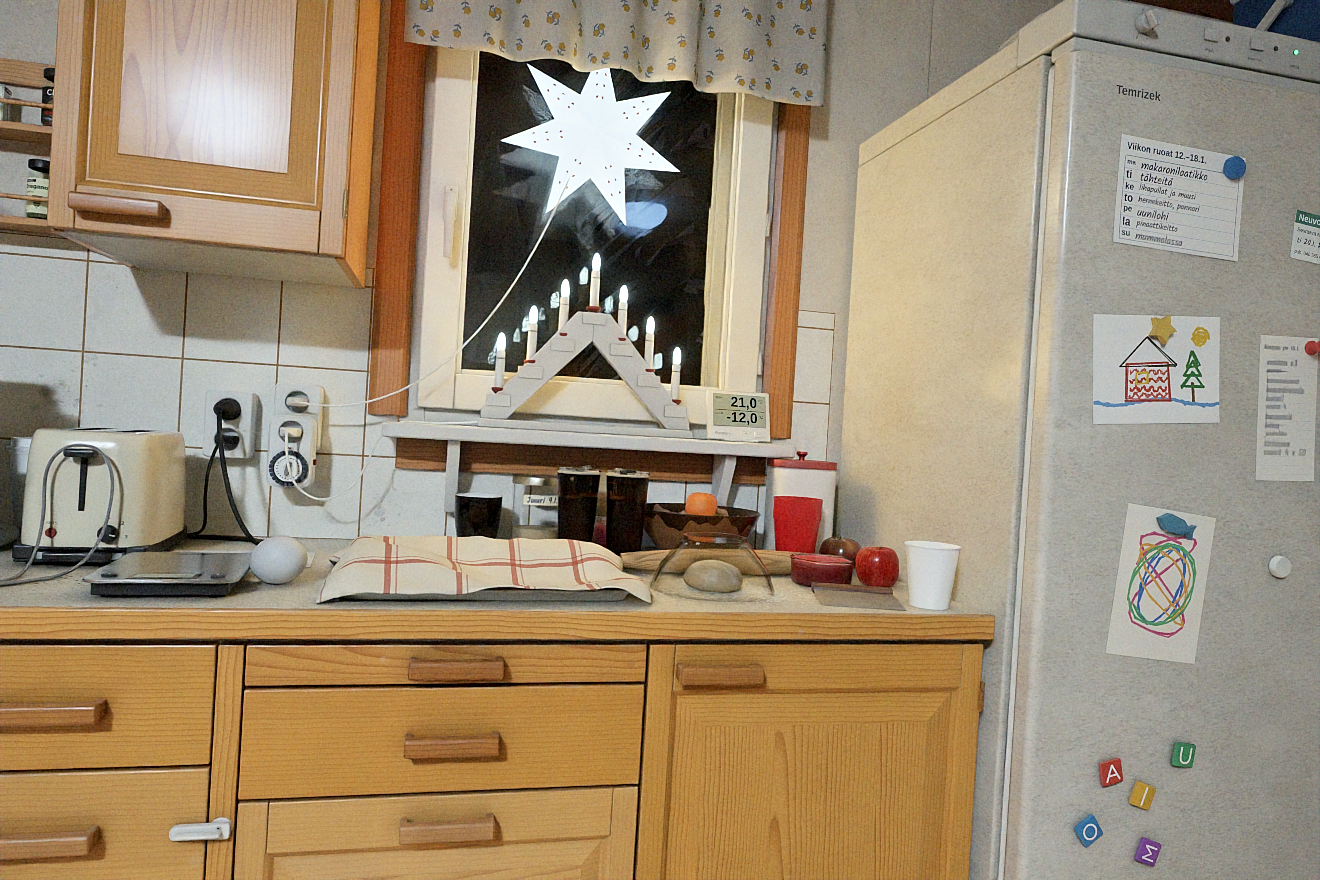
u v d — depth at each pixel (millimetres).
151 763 989
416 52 1580
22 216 1450
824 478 1623
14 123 1380
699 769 1148
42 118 1408
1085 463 1181
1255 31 1234
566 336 1585
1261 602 1257
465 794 1075
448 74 1586
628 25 1562
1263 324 1247
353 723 1040
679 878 1148
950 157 1441
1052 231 1182
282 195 1257
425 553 1152
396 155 1575
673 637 1112
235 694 1008
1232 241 1229
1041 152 1228
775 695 1178
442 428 1503
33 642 968
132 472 1202
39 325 1460
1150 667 1213
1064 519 1175
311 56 1260
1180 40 1204
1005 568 1240
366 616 1022
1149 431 1204
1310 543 1276
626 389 1678
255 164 1241
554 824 1100
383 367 1578
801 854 1183
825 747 1188
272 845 1021
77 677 969
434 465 1602
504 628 1061
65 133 1183
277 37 1244
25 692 957
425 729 1060
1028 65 1253
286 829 1025
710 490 1747
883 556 1393
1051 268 1180
